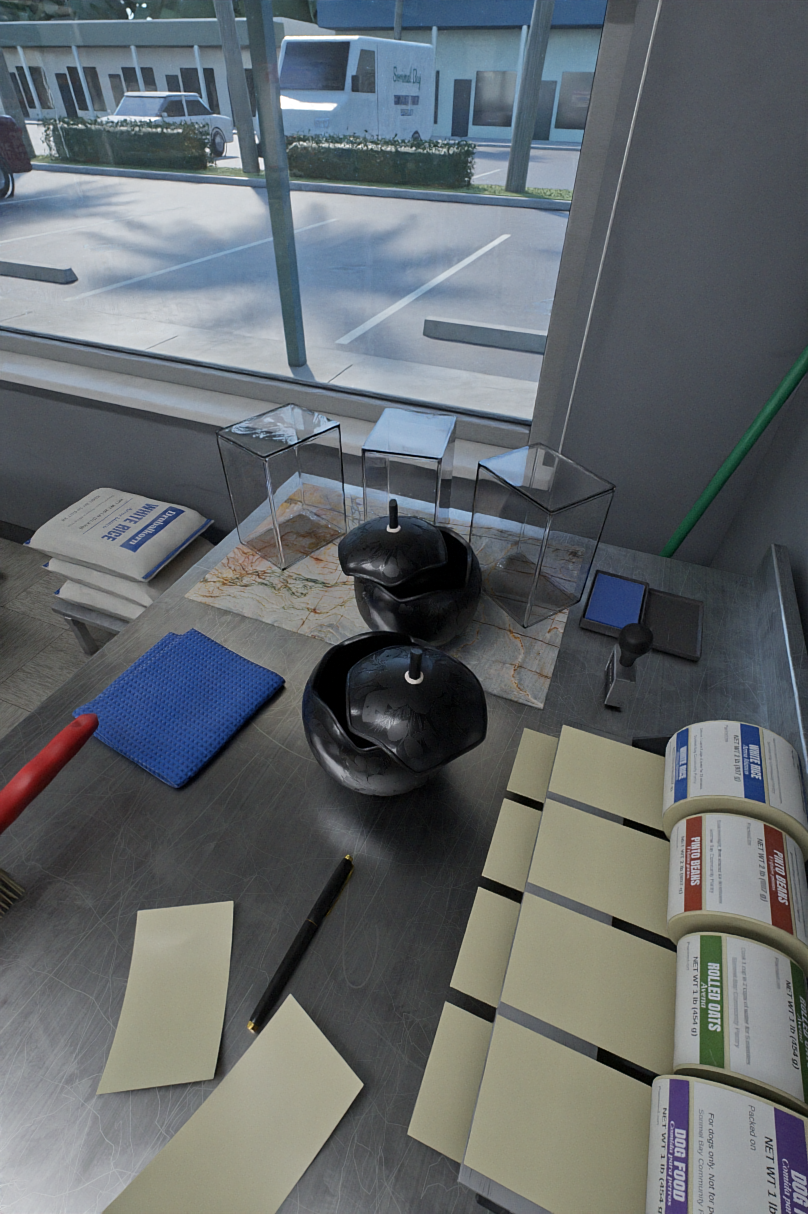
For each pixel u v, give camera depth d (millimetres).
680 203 859
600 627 688
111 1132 353
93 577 1572
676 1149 283
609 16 814
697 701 618
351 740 447
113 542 1483
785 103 755
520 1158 312
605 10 831
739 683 639
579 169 935
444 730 440
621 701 598
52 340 1650
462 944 410
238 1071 374
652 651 673
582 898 415
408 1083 373
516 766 521
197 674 618
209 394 1500
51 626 1928
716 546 1182
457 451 1284
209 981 413
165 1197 330
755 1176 260
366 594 601
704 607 735
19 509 2122
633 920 404
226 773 541
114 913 447
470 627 694
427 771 433
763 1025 310
